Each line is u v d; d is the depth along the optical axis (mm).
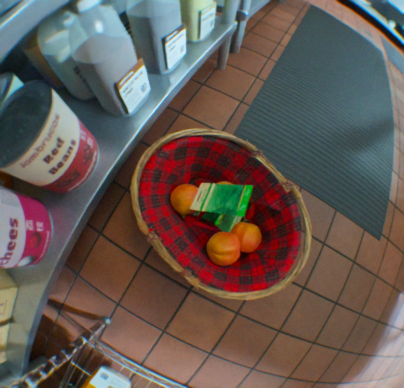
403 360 404
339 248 577
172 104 675
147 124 427
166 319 523
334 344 497
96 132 406
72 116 293
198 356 497
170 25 318
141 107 421
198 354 499
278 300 540
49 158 256
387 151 664
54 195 373
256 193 503
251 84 708
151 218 425
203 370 485
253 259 485
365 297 535
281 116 670
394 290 534
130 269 553
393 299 525
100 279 543
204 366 489
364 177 630
